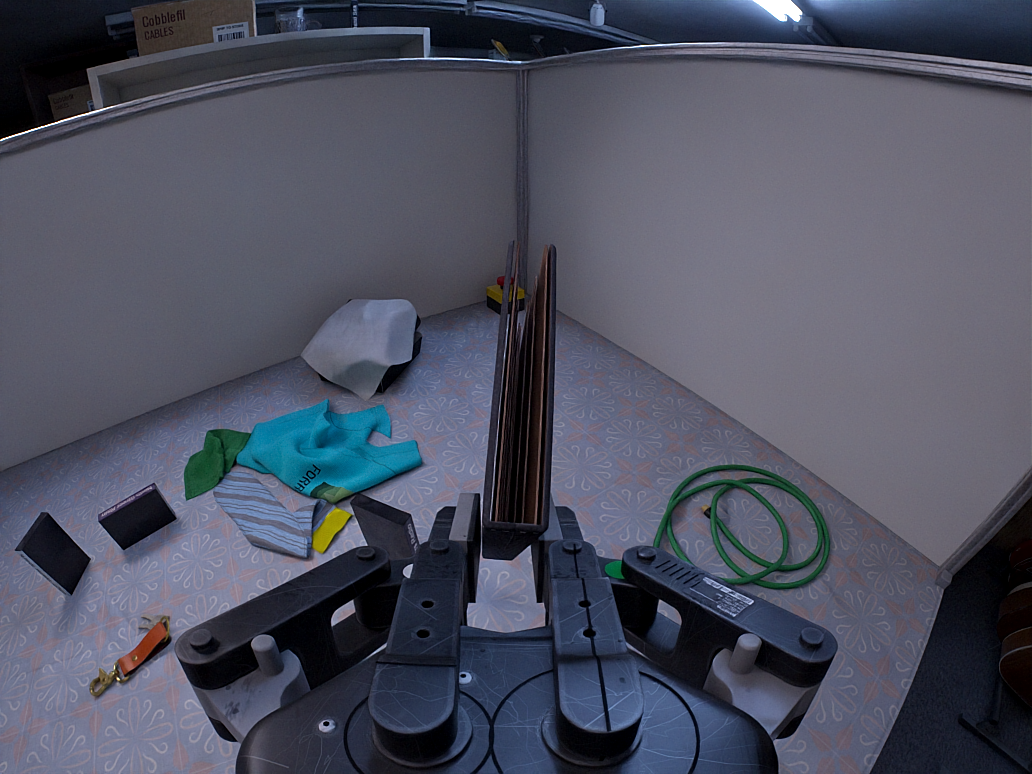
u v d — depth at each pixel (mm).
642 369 835
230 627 64
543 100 817
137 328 635
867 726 257
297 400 754
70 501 488
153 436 650
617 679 51
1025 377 265
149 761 229
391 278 935
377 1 1532
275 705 54
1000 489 305
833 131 381
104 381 626
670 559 97
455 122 821
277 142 644
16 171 368
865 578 405
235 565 450
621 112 666
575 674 53
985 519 323
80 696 256
